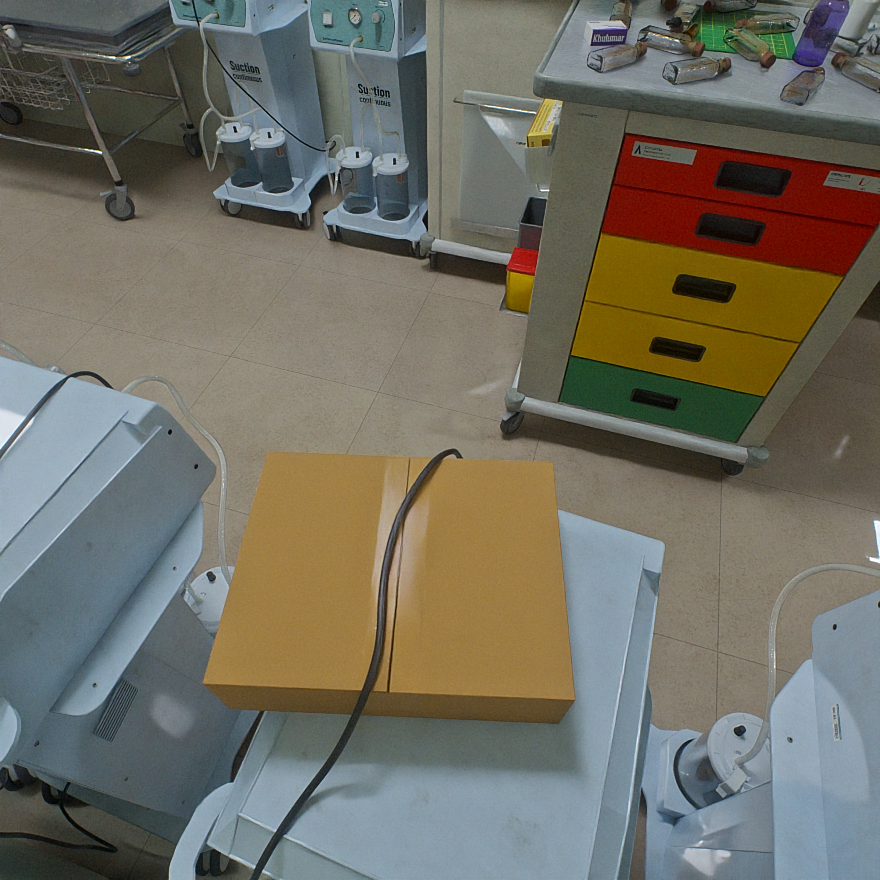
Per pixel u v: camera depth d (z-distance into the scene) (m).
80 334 2.304
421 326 2.356
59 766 0.801
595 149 1.263
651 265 1.425
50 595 0.680
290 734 0.525
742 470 1.939
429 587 0.527
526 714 0.510
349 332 2.329
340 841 0.477
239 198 2.695
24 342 2.272
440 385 2.158
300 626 0.504
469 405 2.100
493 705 0.491
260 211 2.855
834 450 1.995
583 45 1.281
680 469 1.938
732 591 1.678
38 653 0.686
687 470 1.936
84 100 2.393
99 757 0.887
